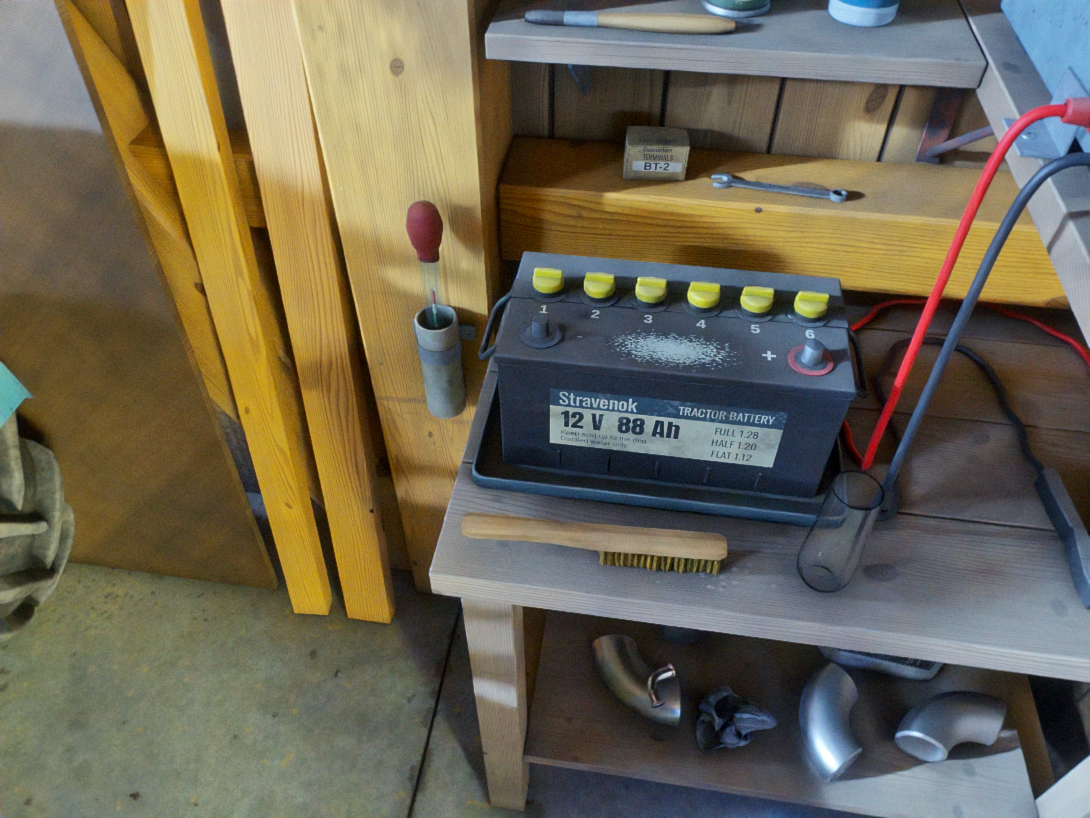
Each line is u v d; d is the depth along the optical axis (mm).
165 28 993
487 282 1120
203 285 1268
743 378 811
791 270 1106
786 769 1268
